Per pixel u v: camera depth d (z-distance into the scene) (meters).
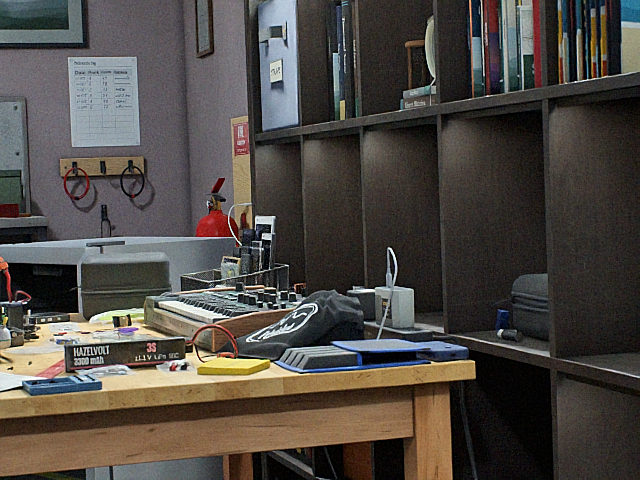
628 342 1.877
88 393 1.807
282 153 3.191
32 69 5.513
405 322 2.148
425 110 2.223
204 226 4.803
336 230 2.863
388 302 2.141
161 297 2.599
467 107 2.071
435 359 1.970
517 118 2.207
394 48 2.517
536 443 2.230
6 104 5.476
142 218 5.660
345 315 2.063
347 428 1.954
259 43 3.141
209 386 1.855
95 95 5.588
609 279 1.866
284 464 3.067
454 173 2.176
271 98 3.061
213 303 2.391
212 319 2.171
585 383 1.793
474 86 2.162
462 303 2.185
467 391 2.191
